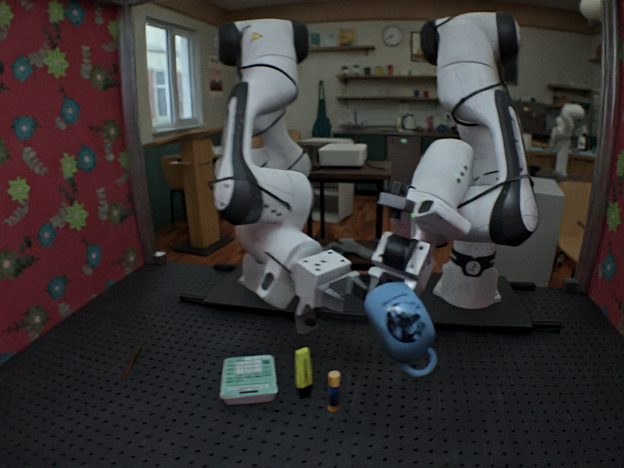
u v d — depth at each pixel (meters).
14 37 0.686
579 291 0.985
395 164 4.958
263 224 0.676
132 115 1.135
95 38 0.959
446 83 0.607
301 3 5.011
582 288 0.989
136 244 1.268
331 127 5.519
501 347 0.790
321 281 0.567
